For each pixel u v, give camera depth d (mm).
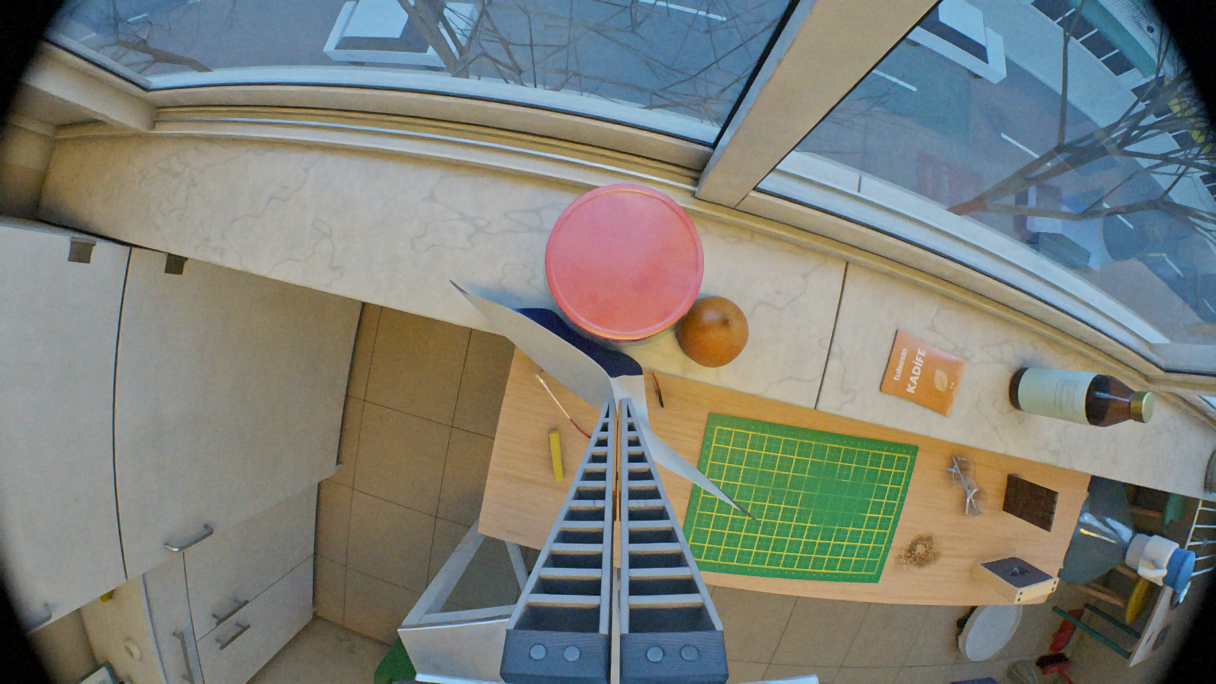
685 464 277
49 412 370
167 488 648
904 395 465
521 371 621
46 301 348
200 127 449
